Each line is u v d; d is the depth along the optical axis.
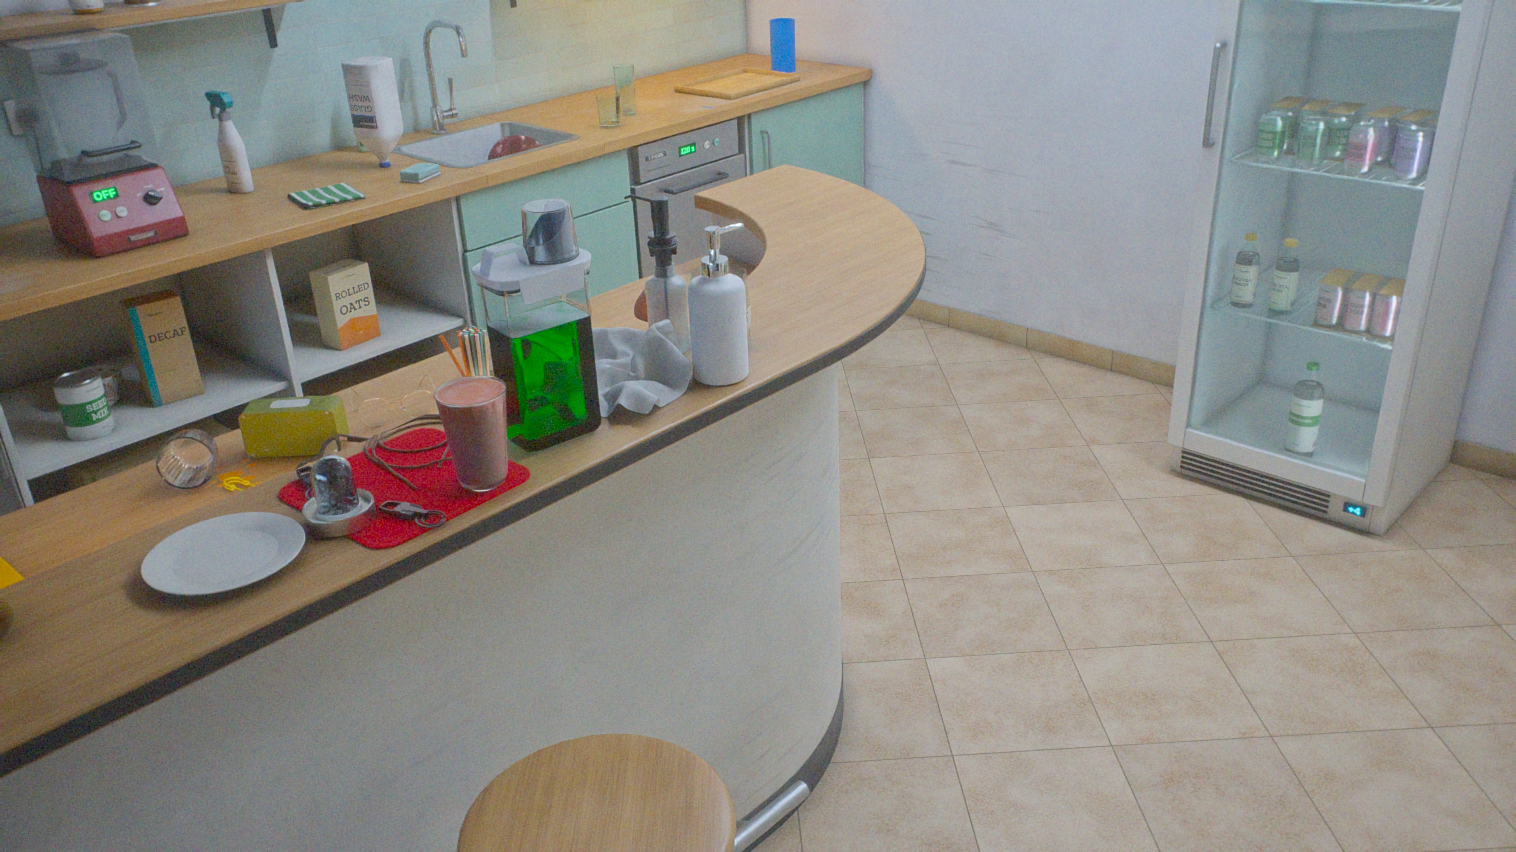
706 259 1.754
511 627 1.802
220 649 1.289
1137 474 3.664
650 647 2.040
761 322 2.008
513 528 1.753
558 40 4.268
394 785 1.724
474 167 3.538
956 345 4.562
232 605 1.349
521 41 4.162
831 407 2.345
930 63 4.381
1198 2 3.686
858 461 3.804
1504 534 3.305
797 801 2.220
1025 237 4.363
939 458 3.800
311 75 3.672
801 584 2.327
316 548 1.446
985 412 4.066
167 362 3.132
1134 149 3.977
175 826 1.495
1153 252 4.055
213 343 3.518
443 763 1.779
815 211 2.528
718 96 4.209
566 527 1.828
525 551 1.782
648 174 3.947
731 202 2.608
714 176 4.160
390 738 1.696
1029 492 3.596
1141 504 3.512
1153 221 4.018
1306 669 2.843
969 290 4.605
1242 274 3.386
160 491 1.904
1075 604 3.099
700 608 2.107
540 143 3.934
